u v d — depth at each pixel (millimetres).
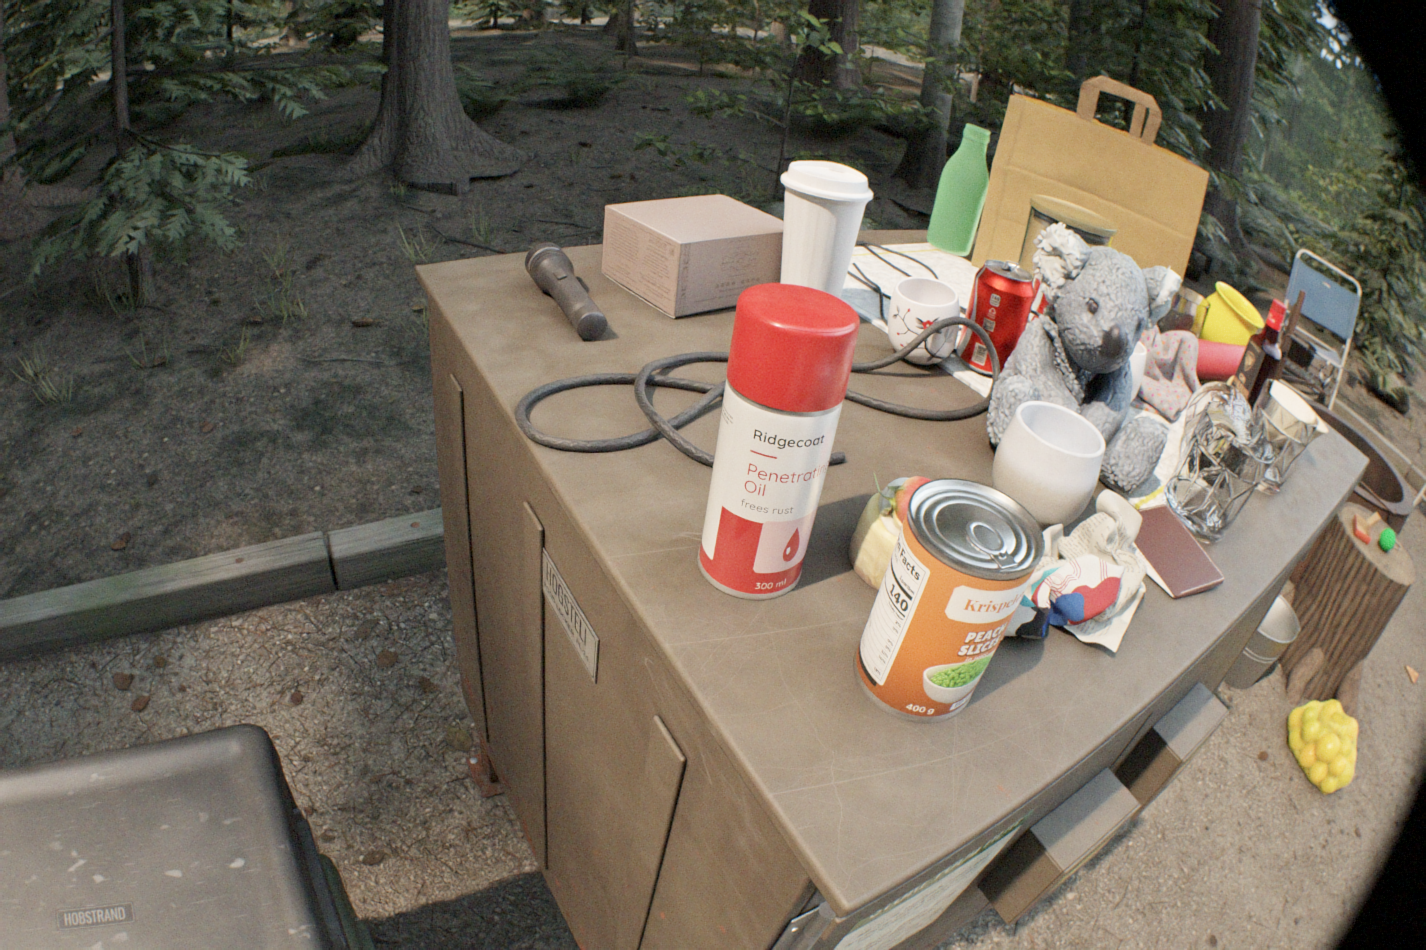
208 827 648
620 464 577
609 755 612
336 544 1745
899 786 360
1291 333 2087
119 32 2245
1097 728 384
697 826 474
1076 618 431
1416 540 2186
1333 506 604
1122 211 882
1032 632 427
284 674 1547
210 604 1631
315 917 596
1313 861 1068
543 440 586
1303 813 1193
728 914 455
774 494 425
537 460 580
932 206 4663
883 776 365
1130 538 491
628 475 566
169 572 1604
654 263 790
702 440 610
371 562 1764
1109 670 422
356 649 1632
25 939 479
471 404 792
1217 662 801
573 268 817
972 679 379
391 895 1171
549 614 682
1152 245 870
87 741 1310
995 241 1009
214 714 1435
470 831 1299
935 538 354
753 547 447
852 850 330
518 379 671
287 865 628
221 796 681
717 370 707
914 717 392
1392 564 1279
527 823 1043
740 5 3265
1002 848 625
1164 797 1322
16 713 1317
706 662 427
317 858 709
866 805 351
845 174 755
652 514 531
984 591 337
